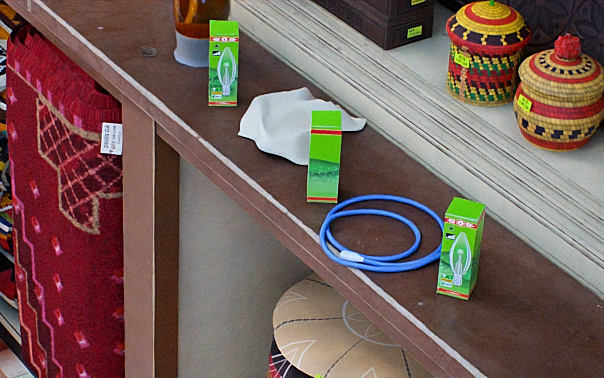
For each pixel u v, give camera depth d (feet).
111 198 8.484
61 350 9.297
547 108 6.976
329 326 8.268
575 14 7.396
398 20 7.732
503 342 6.223
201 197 8.416
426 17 7.828
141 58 7.879
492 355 6.156
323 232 6.717
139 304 8.551
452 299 6.429
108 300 8.809
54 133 8.551
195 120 7.436
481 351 6.172
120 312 8.856
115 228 8.586
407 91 7.522
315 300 8.427
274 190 6.999
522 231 6.811
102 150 8.284
